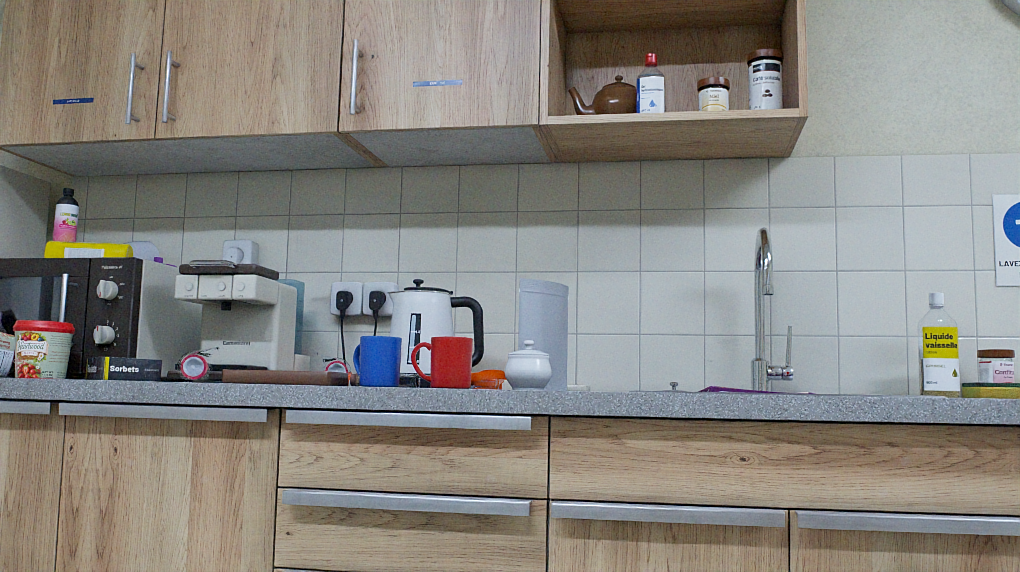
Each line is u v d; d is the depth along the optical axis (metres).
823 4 2.134
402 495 1.557
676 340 2.093
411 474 1.582
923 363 1.872
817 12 2.134
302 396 1.594
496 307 2.181
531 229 2.189
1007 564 1.391
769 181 2.099
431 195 2.246
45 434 1.723
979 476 1.414
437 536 1.560
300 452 1.624
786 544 1.455
